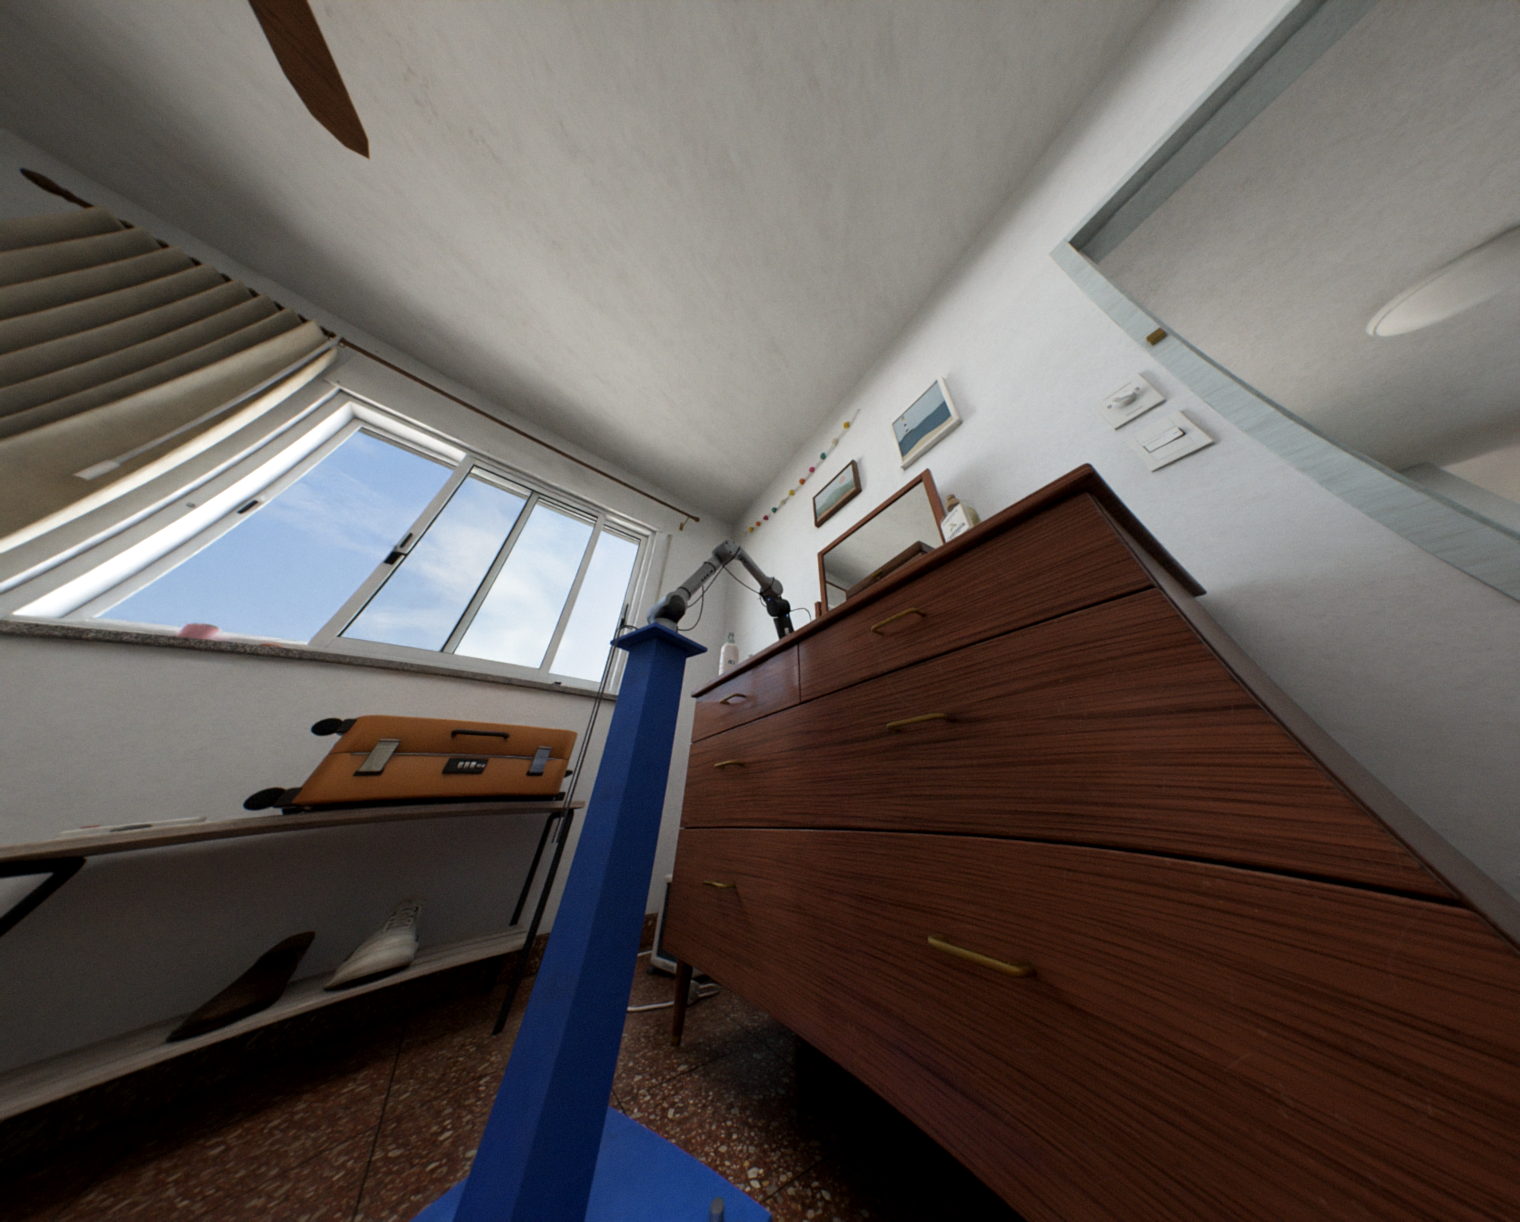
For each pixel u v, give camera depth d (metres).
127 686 1.201
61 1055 0.970
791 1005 0.605
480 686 1.557
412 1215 0.622
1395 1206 0.284
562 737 1.248
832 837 0.628
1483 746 0.550
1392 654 0.597
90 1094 1.014
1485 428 1.911
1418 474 2.027
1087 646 0.432
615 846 0.628
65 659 1.187
